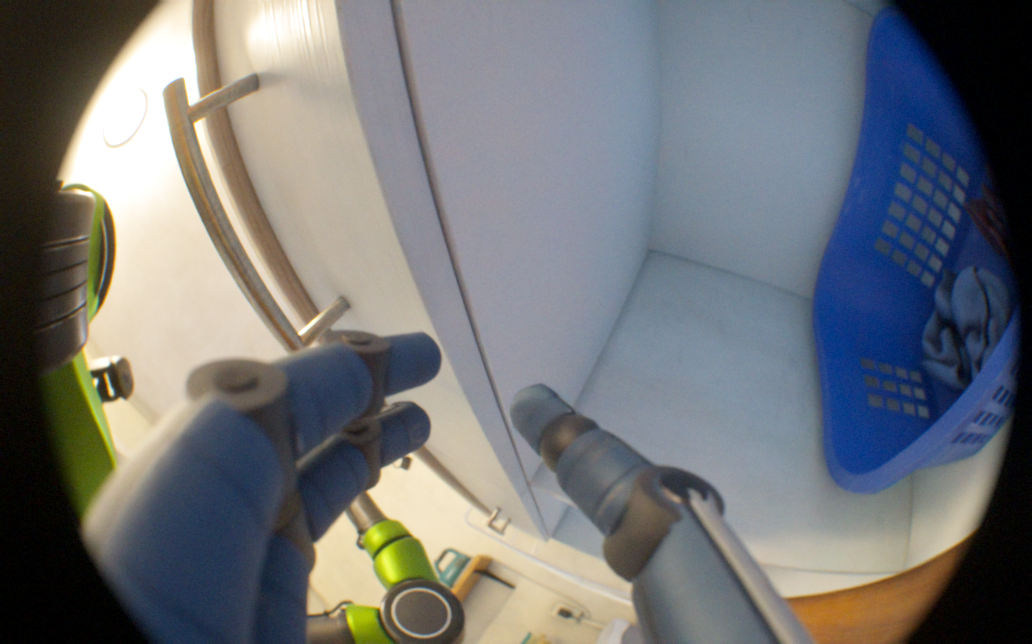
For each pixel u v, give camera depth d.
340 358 0.052
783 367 0.345
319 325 0.136
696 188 0.448
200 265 0.983
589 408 0.352
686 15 0.240
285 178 0.098
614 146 0.225
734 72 0.273
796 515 0.205
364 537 0.324
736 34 0.222
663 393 0.352
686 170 0.436
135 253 0.557
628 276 0.442
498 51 0.082
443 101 0.074
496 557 1.208
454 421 0.191
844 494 0.194
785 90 0.242
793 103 0.248
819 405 0.289
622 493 0.053
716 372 0.361
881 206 0.202
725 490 0.253
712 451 0.288
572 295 0.232
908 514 0.110
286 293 0.181
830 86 0.182
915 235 0.166
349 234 0.098
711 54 0.271
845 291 0.314
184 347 0.968
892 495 0.149
